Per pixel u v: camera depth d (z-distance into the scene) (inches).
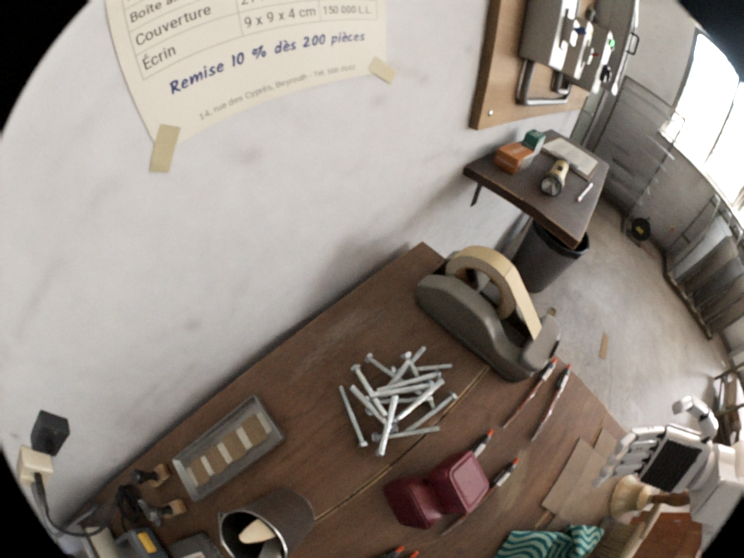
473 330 11.50
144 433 8.70
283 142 6.53
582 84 12.69
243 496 8.36
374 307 14.36
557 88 13.58
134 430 7.87
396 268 15.85
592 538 4.94
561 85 15.14
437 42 6.57
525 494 8.32
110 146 2.57
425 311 13.92
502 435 10.26
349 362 12.61
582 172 16.64
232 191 6.43
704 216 34.92
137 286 5.43
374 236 14.13
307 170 7.99
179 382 9.42
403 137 9.95
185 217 5.70
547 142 19.69
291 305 12.85
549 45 6.67
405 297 14.70
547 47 6.86
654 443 4.59
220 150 5.23
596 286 54.08
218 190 6.04
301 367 12.42
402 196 13.26
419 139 10.72
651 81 26.45
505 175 14.99
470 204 21.31
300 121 6.36
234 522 5.63
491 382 11.83
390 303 14.49
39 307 2.01
